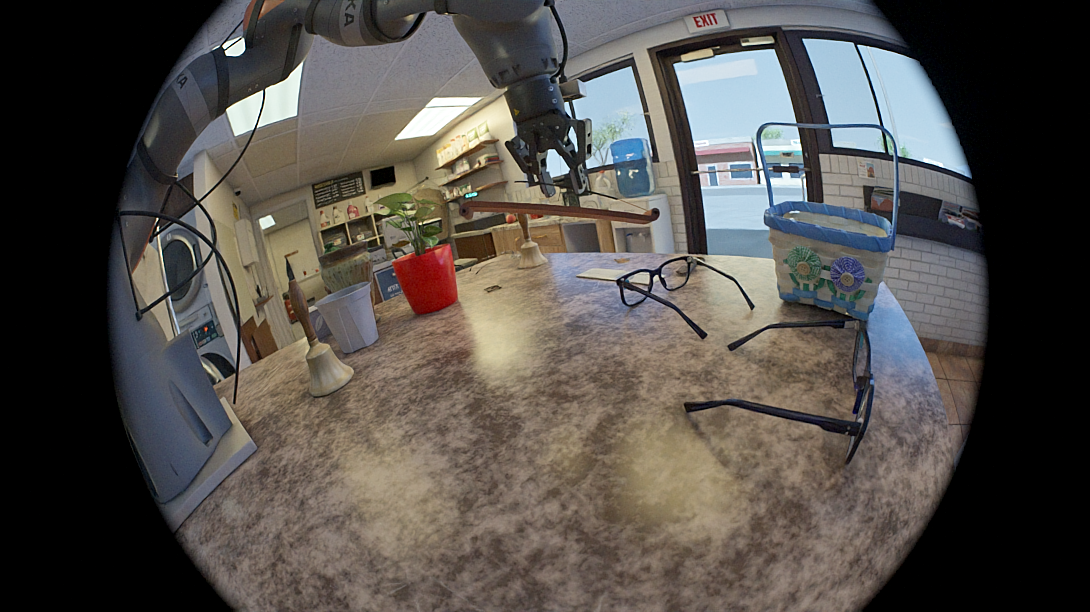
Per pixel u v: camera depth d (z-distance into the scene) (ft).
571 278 2.022
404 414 0.896
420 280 1.822
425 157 13.311
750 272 1.462
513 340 1.299
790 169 4.436
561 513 0.494
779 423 0.530
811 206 1.013
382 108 6.675
